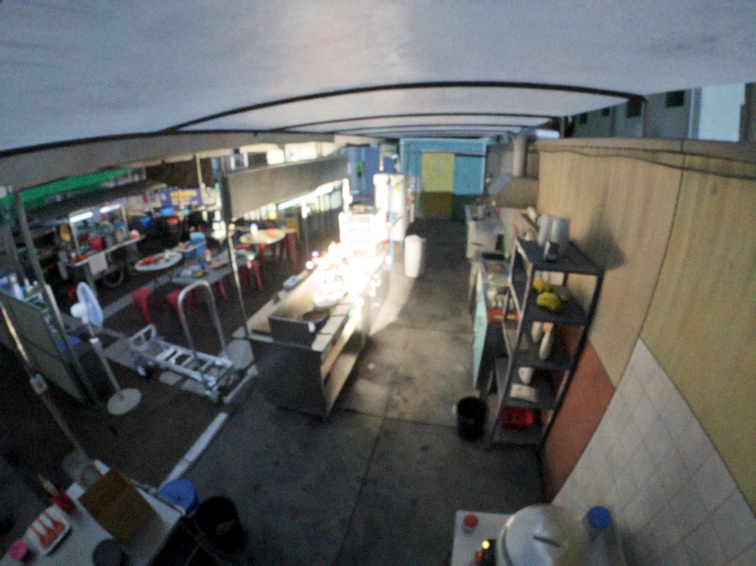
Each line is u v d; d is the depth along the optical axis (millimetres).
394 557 1562
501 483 2018
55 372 2337
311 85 1234
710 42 373
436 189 9336
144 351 3087
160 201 8886
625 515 921
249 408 2755
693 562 488
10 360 2864
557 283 2390
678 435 771
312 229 8034
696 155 784
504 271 3495
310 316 2692
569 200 2194
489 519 1085
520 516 883
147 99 869
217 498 1607
